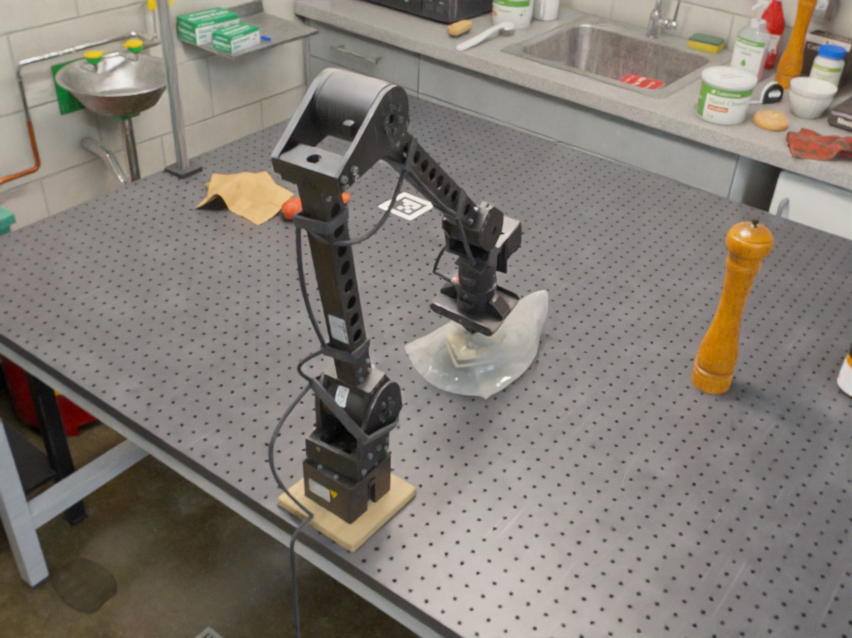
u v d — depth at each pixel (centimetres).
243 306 162.0
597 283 173.7
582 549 120.1
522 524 123.2
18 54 234.7
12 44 232.4
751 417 143.6
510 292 143.9
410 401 142.9
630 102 240.7
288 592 217.4
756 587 116.3
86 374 144.6
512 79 259.2
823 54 243.4
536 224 191.8
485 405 143.0
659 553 120.2
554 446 136.0
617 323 163.1
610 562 118.5
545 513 125.0
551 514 124.9
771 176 263.1
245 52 261.2
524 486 129.0
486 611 111.4
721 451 136.9
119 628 207.2
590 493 128.5
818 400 147.9
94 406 145.4
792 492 130.5
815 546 122.4
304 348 152.8
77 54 247.7
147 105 233.5
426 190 108.9
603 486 129.7
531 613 111.5
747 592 115.6
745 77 229.6
